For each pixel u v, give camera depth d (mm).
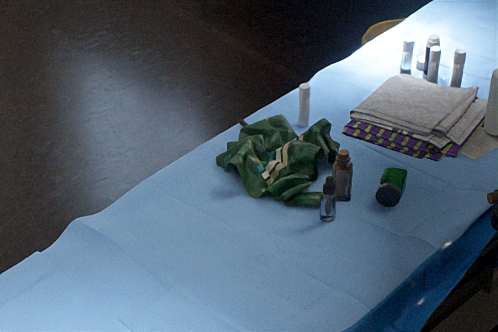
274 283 1667
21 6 4299
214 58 3770
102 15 4148
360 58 2142
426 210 1748
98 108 3587
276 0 4077
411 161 1855
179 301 1677
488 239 1716
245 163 1839
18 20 4199
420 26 2216
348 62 2133
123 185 3208
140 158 3315
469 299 1830
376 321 1610
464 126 1896
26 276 1781
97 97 3646
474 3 2248
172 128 3432
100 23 4094
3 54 3982
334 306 1600
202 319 1638
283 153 1867
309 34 3830
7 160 3394
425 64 2044
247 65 3703
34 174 3312
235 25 3952
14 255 2996
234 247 1745
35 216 3134
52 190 3231
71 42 3996
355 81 2089
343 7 3966
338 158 1750
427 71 2048
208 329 1620
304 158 1816
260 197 1834
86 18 4143
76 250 1816
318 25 3876
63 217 3113
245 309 1625
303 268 1679
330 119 1997
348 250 1694
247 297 1642
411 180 1815
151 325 1649
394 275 1628
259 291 1656
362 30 3808
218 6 4093
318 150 1818
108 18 4121
